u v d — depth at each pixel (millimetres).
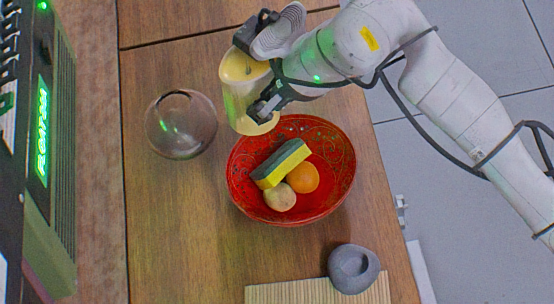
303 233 1433
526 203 999
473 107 1000
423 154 2267
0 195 979
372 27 1000
